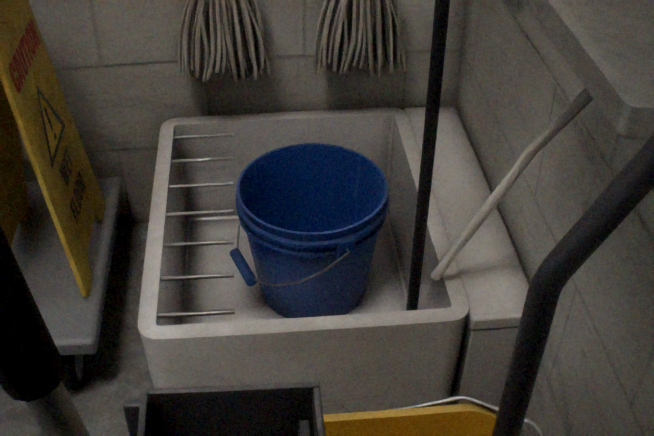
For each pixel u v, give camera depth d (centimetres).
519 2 124.7
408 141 158.9
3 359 34.0
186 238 173.9
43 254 151.1
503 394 60.9
